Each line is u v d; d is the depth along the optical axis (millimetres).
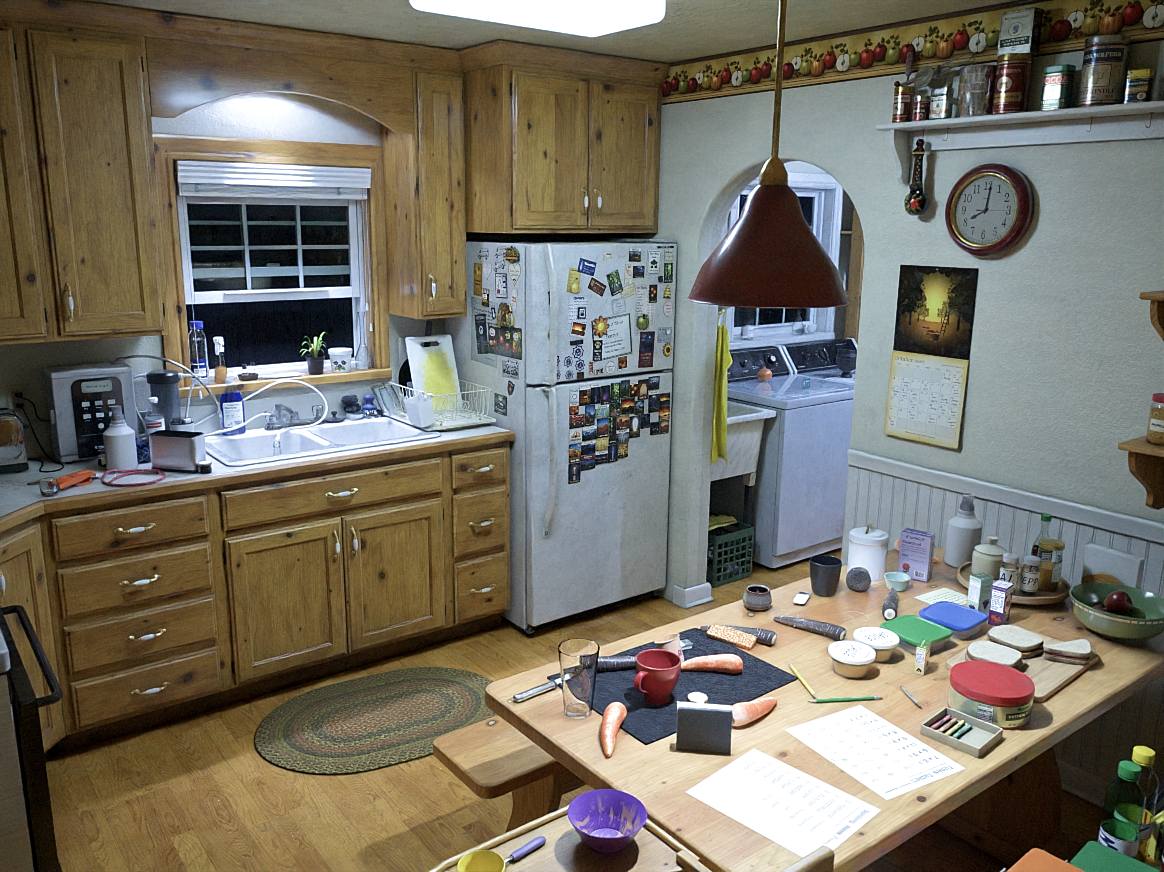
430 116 3808
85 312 3191
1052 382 2940
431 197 3876
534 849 1586
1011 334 3025
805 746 1915
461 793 3006
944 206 3153
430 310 3969
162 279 3330
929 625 2398
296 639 3557
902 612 2577
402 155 3904
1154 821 2034
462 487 3896
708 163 3981
